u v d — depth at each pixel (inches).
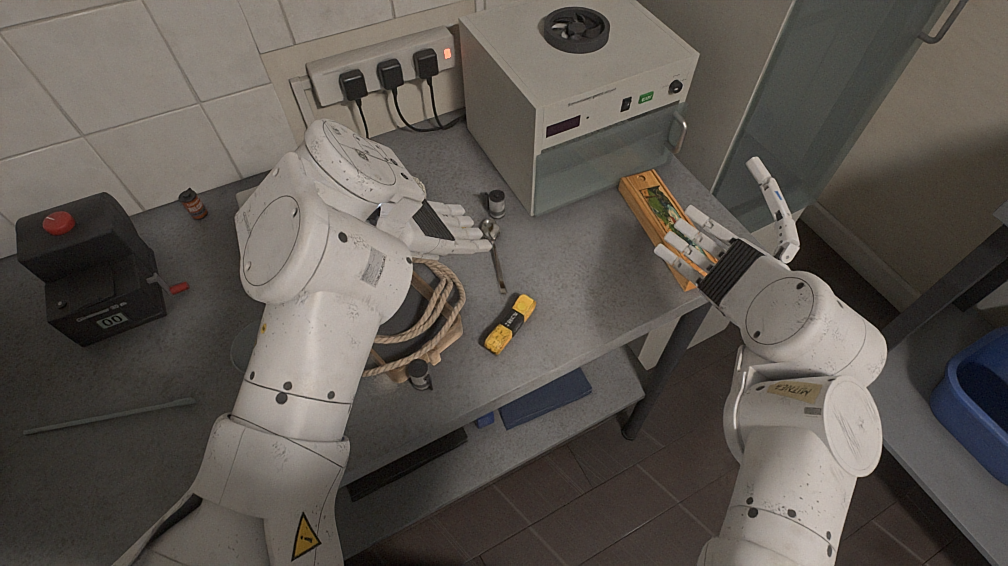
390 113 37.86
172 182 33.57
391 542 54.80
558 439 49.04
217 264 32.02
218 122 32.17
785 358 17.63
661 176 36.85
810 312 17.17
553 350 29.35
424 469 47.31
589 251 33.15
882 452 60.98
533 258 32.76
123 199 32.84
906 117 61.52
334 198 16.34
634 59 30.28
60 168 29.76
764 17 29.06
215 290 31.01
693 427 62.15
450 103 39.73
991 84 53.04
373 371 26.97
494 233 33.61
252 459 13.48
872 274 72.98
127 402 27.20
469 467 47.49
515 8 32.91
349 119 36.62
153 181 32.92
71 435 26.22
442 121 39.48
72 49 26.01
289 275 13.57
